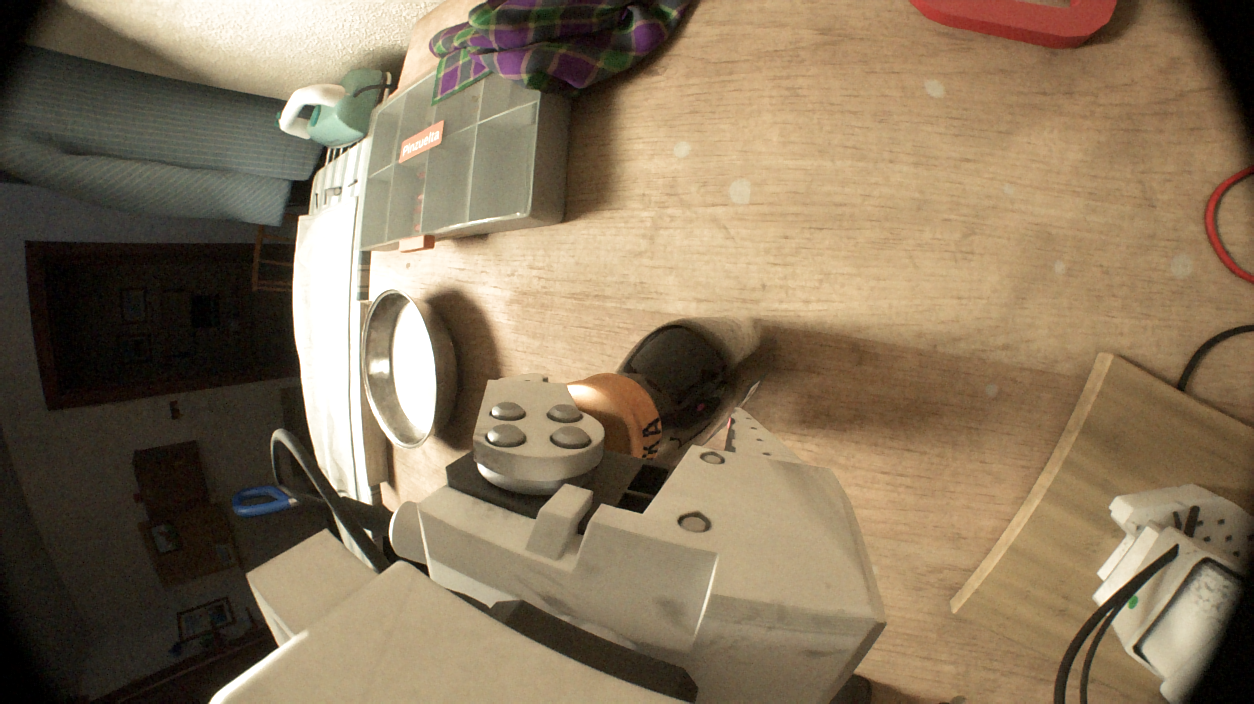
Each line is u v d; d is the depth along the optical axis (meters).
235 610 1.517
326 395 0.560
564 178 0.267
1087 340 0.112
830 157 0.183
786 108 0.191
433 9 0.363
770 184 0.203
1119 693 0.082
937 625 0.157
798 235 0.198
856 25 0.157
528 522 0.053
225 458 1.787
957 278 0.154
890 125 0.161
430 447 0.392
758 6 0.185
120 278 1.657
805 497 0.055
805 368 0.203
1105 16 0.071
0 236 0.588
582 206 0.268
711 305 0.228
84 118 0.249
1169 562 0.052
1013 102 0.117
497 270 0.315
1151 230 0.084
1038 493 0.122
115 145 0.304
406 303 0.370
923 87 0.145
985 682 0.132
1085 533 0.102
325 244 0.575
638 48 0.219
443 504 0.053
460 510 0.053
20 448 0.698
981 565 0.143
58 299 1.183
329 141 0.537
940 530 0.162
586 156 0.262
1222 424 0.062
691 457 0.067
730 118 0.209
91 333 1.490
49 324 0.809
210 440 1.692
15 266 0.655
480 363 0.334
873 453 0.185
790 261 0.202
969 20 0.113
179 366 2.231
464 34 0.238
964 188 0.145
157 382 1.368
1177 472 0.075
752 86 0.198
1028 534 0.122
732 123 0.209
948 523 0.160
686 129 0.224
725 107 0.209
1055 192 0.114
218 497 1.717
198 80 0.369
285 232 2.048
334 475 0.585
